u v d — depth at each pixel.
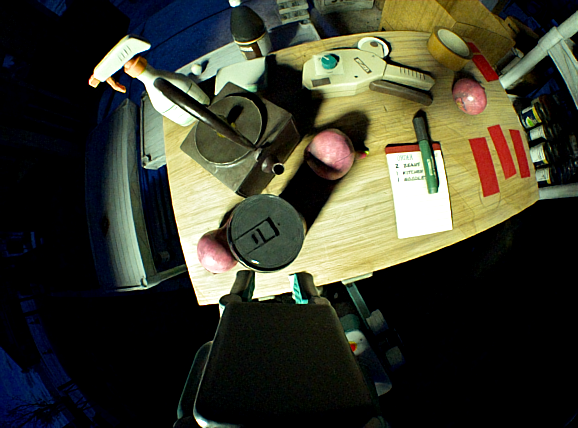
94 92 1.447
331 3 0.927
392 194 0.302
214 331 1.146
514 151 0.253
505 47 0.232
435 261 0.951
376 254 0.306
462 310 0.909
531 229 0.801
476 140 0.273
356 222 0.311
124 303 1.285
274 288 0.330
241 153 0.228
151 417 1.339
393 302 0.986
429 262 0.957
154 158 0.687
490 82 0.257
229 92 0.241
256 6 1.127
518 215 0.836
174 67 1.223
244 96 0.237
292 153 0.327
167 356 1.219
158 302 1.217
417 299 0.964
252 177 0.254
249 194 0.281
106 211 0.658
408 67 0.293
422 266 0.964
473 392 0.818
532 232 0.798
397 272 0.986
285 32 0.611
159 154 0.683
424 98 0.265
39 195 1.352
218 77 0.322
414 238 0.296
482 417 0.705
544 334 0.629
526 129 0.326
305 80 0.286
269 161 0.250
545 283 0.722
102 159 0.670
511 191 0.258
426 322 0.949
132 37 0.139
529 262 0.797
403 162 0.292
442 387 0.894
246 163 0.235
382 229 0.304
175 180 0.361
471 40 0.256
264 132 0.231
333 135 0.248
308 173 0.323
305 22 0.602
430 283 0.953
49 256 0.862
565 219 0.652
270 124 0.231
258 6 1.124
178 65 1.217
